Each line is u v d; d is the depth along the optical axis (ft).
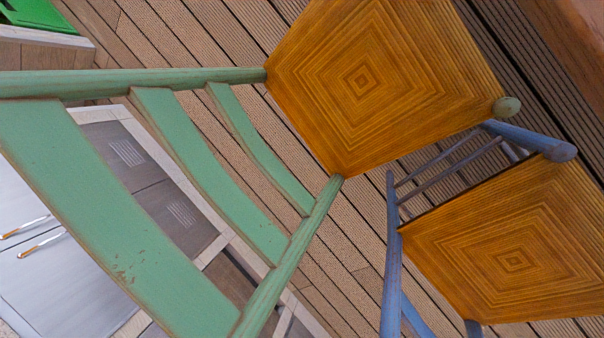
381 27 1.234
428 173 2.829
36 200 2.786
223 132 3.814
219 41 3.180
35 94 0.610
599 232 1.233
